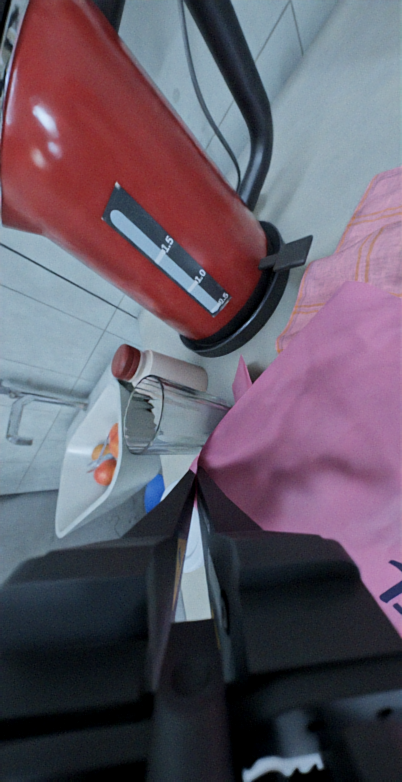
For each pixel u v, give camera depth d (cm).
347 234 17.5
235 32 13.0
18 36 8.2
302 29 27.0
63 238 14.3
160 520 6.7
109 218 12.7
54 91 9.2
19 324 43.5
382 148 17.3
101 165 11.1
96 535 116.7
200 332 22.2
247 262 17.9
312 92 25.3
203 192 14.1
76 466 68.6
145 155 11.6
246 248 17.4
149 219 13.2
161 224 13.6
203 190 14.1
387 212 15.6
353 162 18.9
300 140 24.7
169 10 23.2
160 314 20.8
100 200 12.0
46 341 48.3
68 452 68.8
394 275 12.0
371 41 20.8
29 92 9.0
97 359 57.0
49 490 114.0
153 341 40.6
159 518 6.8
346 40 23.3
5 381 52.8
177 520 6.7
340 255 14.3
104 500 39.1
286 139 26.6
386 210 15.7
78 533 111.7
